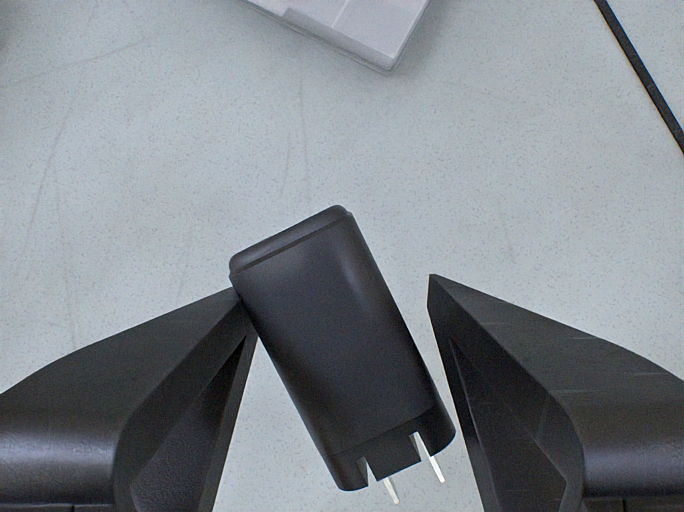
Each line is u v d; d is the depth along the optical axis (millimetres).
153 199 284
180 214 283
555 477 106
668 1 297
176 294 277
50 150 288
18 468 70
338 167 285
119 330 275
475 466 115
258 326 125
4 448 70
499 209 282
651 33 294
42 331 275
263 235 281
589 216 281
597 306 274
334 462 127
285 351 123
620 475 70
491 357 101
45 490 70
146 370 87
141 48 296
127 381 83
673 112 288
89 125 290
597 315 274
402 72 292
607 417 72
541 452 110
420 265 278
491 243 279
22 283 279
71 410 74
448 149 286
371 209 282
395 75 292
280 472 265
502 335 100
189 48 295
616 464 70
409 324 274
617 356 89
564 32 295
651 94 288
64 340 274
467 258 278
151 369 87
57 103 292
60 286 278
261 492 264
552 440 78
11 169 287
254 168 286
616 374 83
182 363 91
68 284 278
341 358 123
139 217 283
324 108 290
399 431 125
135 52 295
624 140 286
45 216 283
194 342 98
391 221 281
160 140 288
